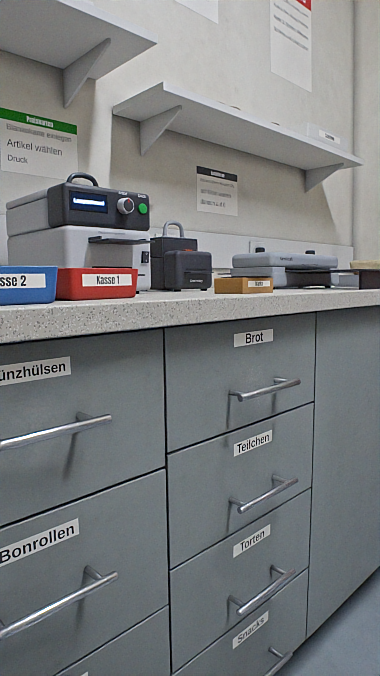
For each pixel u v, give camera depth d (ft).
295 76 6.075
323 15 6.459
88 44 3.371
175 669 2.378
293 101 6.085
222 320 2.267
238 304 2.336
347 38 6.972
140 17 4.275
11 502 1.682
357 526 3.813
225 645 2.667
